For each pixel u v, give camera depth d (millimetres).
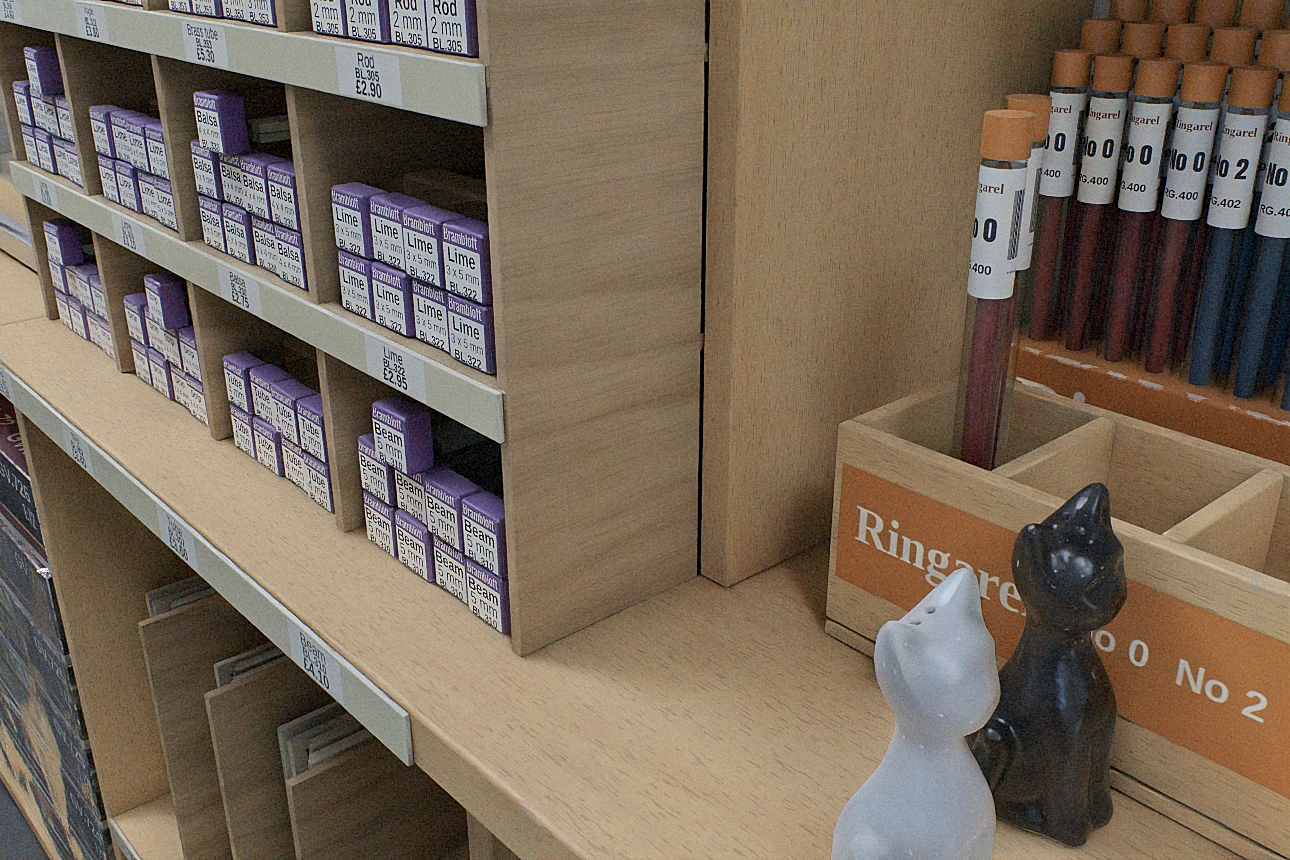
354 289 525
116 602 997
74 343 846
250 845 864
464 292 458
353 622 518
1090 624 365
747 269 487
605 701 467
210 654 930
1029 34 567
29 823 1429
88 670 998
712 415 516
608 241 457
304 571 558
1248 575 364
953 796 332
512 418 452
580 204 443
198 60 563
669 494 522
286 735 826
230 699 817
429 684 477
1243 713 374
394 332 509
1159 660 391
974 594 331
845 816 358
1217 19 522
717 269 490
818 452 555
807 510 563
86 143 736
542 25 410
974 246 426
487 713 460
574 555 495
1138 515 476
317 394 610
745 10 445
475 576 512
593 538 500
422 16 434
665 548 531
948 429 511
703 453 528
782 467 541
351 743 809
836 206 512
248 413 660
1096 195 539
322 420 588
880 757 435
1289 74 467
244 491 633
